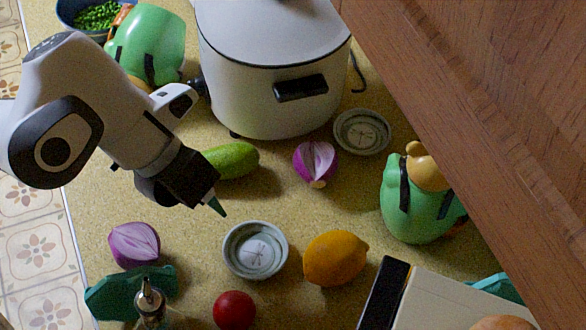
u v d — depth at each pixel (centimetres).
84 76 72.0
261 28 93.4
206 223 98.8
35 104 70.4
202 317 90.1
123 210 99.7
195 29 122.9
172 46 107.1
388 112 112.4
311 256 89.6
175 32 107.7
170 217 99.2
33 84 70.6
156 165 80.1
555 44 28.9
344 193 102.6
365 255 91.3
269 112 100.1
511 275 38.2
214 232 97.9
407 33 41.7
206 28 95.3
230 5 96.2
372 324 61.1
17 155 69.2
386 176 92.0
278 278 93.9
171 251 95.9
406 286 63.9
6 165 71.0
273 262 94.2
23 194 207.2
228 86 98.0
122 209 99.8
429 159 85.2
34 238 198.2
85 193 101.3
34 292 188.0
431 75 40.3
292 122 103.0
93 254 95.2
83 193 101.3
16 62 240.4
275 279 93.8
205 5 97.8
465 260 96.3
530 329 55.8
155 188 80.1
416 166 86.1
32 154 69.0
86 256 95.0
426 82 41.2
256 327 89.5
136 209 99.9
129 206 100.1
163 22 106.5
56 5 116.8
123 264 89.8
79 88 72.1
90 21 120.5
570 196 32.1
